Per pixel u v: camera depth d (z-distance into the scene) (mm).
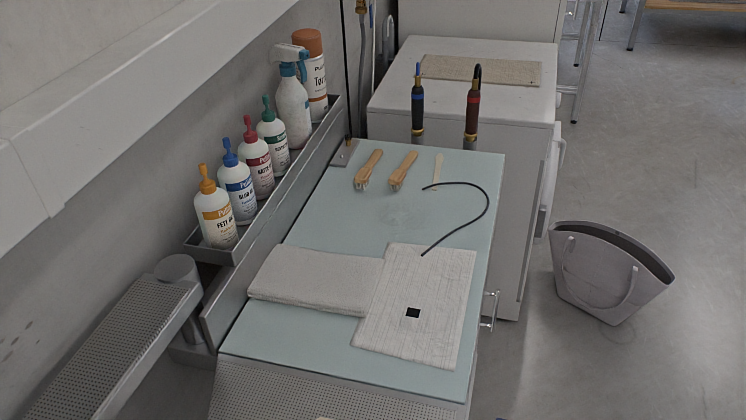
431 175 1265
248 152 1010
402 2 2124
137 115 746
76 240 755
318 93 1260
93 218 781
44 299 716
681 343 1999
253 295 980
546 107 1644
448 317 932
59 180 633
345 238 1104
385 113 1696
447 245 1076
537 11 2017
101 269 810
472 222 1122
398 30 2195
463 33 2134
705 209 2586
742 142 3021
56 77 688
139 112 750
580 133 3160
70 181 649
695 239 2427
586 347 1998
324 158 1284
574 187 2758
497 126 1621
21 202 589
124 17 788
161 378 999
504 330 2071
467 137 1347
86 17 722
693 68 3762
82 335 791
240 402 821
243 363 875
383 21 1992
